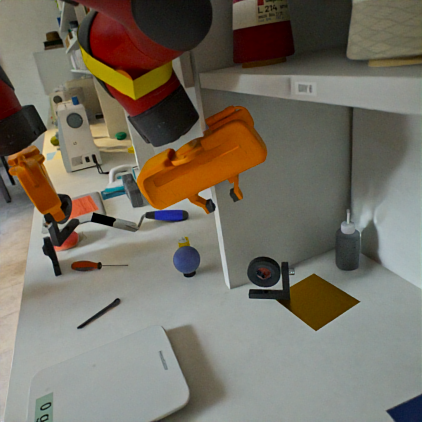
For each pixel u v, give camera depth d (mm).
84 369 544
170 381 501
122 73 395
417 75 215
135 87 402
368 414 436
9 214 3316
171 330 617
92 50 407
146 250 882
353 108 643
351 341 539
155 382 503
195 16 326
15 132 551
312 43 582
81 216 1113
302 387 482
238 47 457
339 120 658
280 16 431
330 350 530
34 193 538
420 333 534
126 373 525
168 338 601
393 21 246
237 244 663
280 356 533
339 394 465
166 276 767
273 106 593
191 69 533
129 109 453
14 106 549
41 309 726
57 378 536
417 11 237
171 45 336
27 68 4816
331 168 690
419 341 522
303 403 461
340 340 544
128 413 466
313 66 358
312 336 559
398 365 491
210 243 867
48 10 4691
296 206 688
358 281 661
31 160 576
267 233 682
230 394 488
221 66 535
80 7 1911
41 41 4775
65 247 936
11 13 4551
